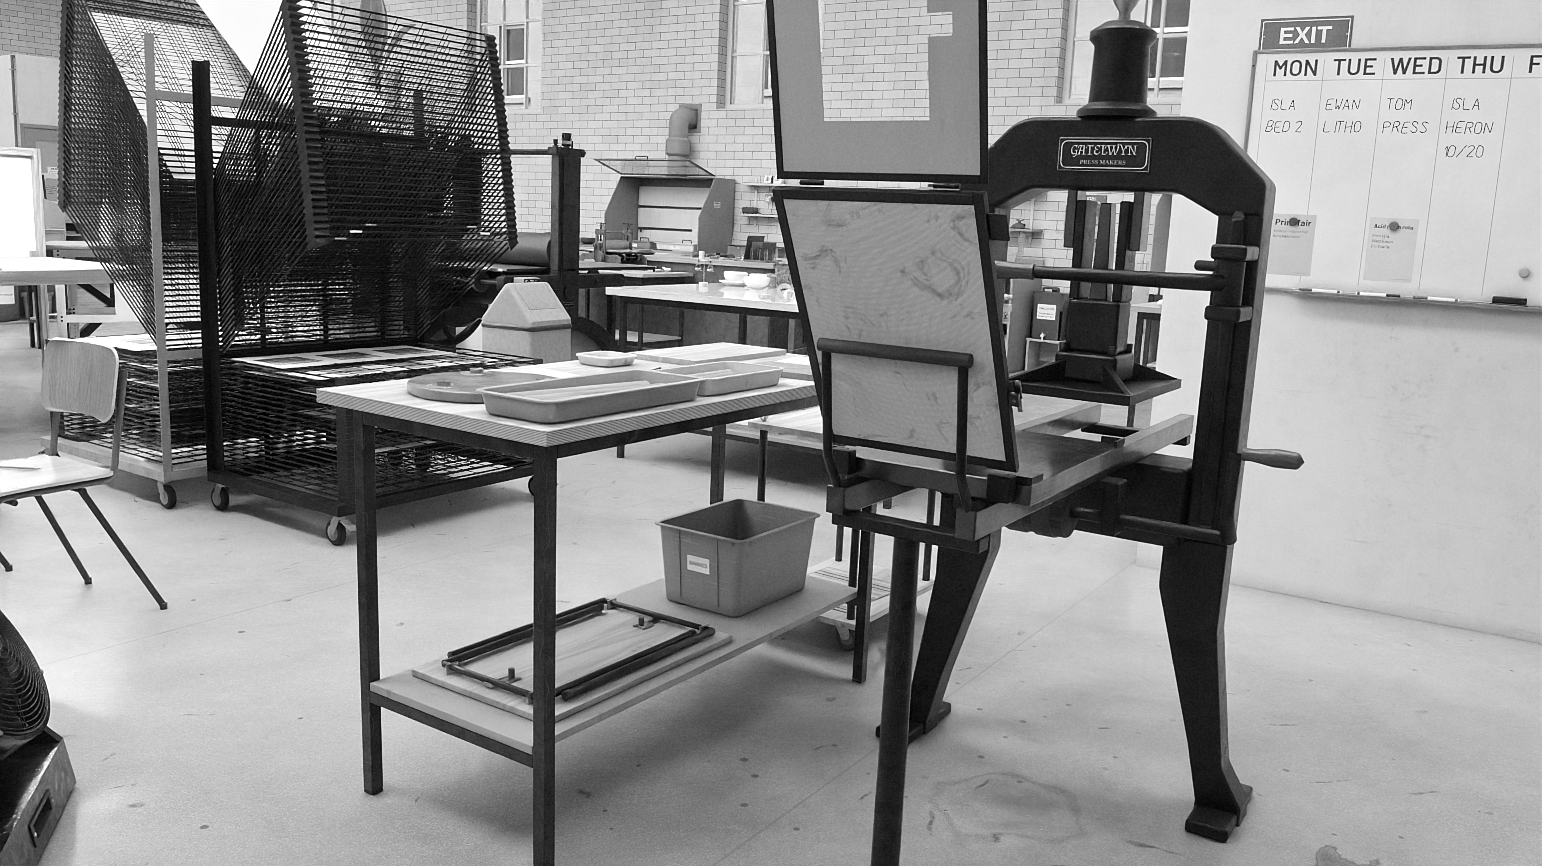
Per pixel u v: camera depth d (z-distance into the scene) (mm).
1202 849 2425
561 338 6568
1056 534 2369
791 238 1798
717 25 12404
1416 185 3818
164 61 4896
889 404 1883
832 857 2342
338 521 4268
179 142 4680
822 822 2478
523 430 2028
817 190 1719
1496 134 3673
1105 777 2736
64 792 2376
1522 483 3767
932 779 2693
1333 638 3767
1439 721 3129
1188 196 2395
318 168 4194
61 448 5099
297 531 4474
